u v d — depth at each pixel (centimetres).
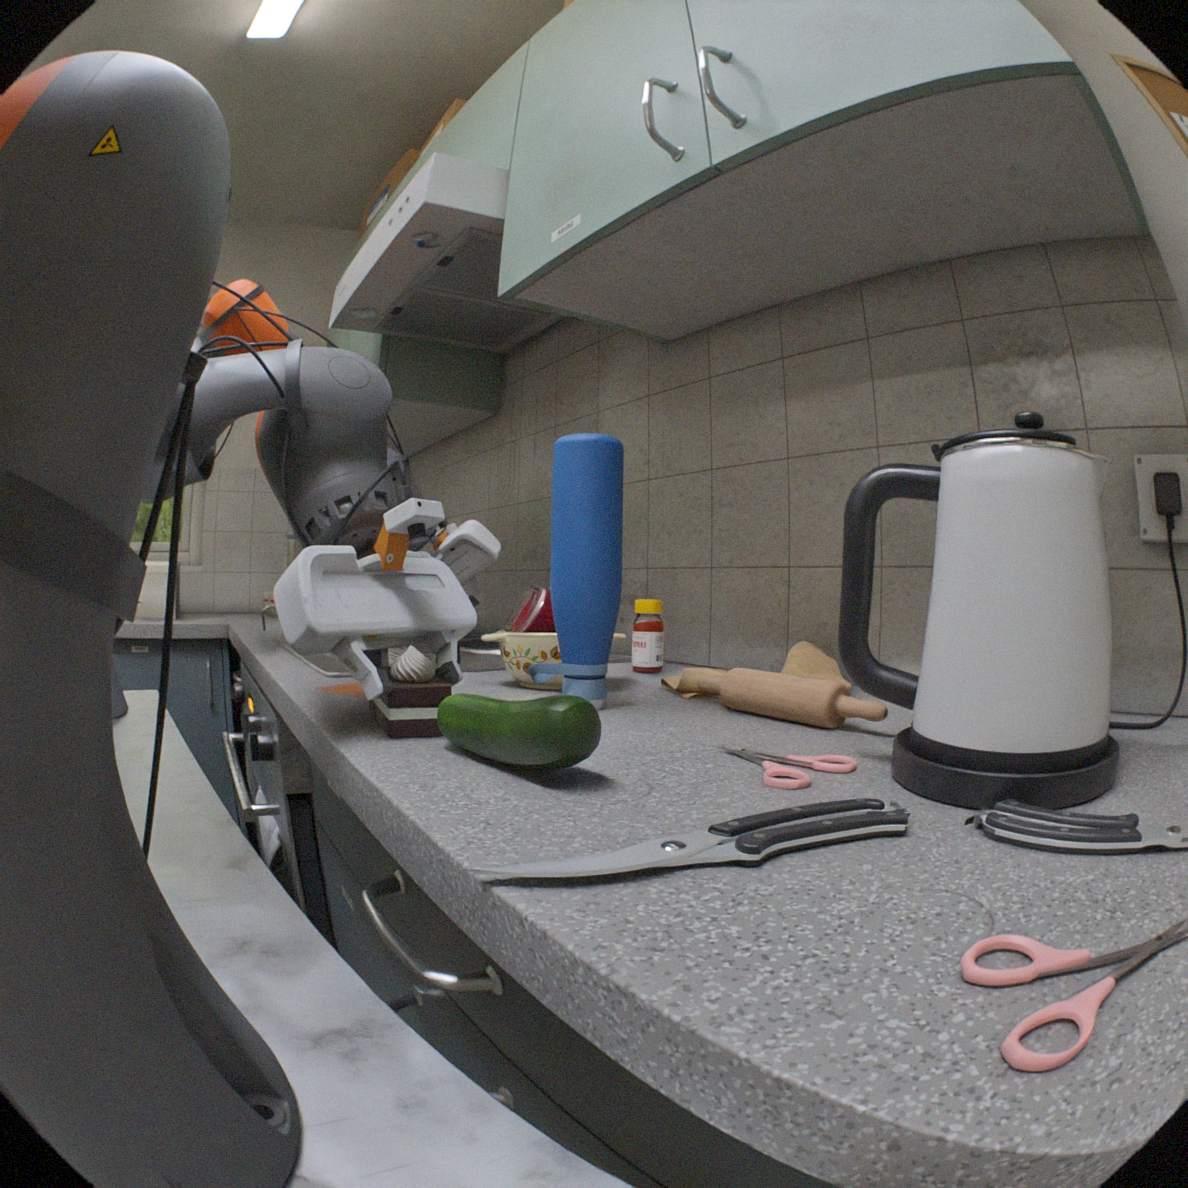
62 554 12.1
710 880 25.2
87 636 13.9
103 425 13.3
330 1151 14.4
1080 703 28.0
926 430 68.9
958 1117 8.0
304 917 35.4
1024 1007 11.6
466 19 107.0
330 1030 23.7
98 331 12.1
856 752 45.5
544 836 30.4
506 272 86.9
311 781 75.7
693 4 51.2
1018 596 30.3
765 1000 15.7
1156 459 40.4
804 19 38.8
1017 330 56.4
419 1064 22.4
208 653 159.3
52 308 10.4
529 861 27.2
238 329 81.1
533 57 85.8
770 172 52.4
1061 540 29.1
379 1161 14.6
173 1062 11.1
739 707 62.6
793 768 42.2
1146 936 11.8
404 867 33.1
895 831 28.0
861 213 57.3
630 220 65.8
